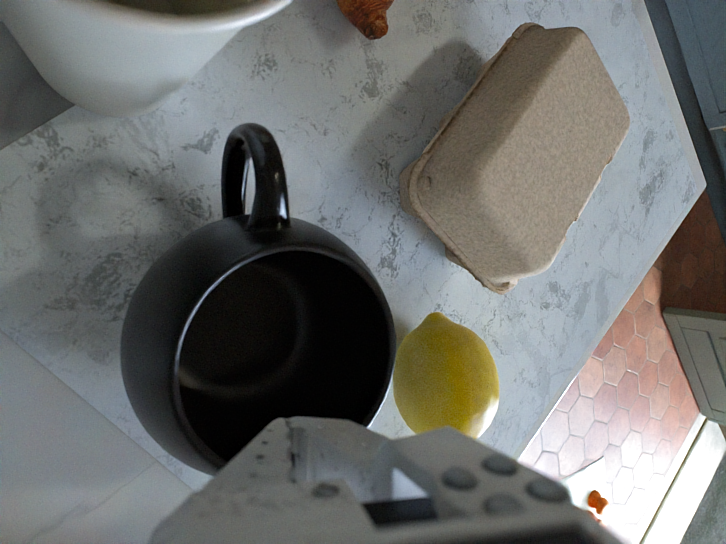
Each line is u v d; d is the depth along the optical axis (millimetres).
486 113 243
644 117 410
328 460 121
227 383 229
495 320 330
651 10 1929
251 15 98
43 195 193
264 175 160
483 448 93
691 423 2343
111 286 207
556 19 345
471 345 253
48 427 199
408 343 260
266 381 238
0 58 184
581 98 257
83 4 83
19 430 194
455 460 87
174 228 219
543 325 356
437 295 302
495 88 253
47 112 193
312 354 245
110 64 124
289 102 245
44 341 196
